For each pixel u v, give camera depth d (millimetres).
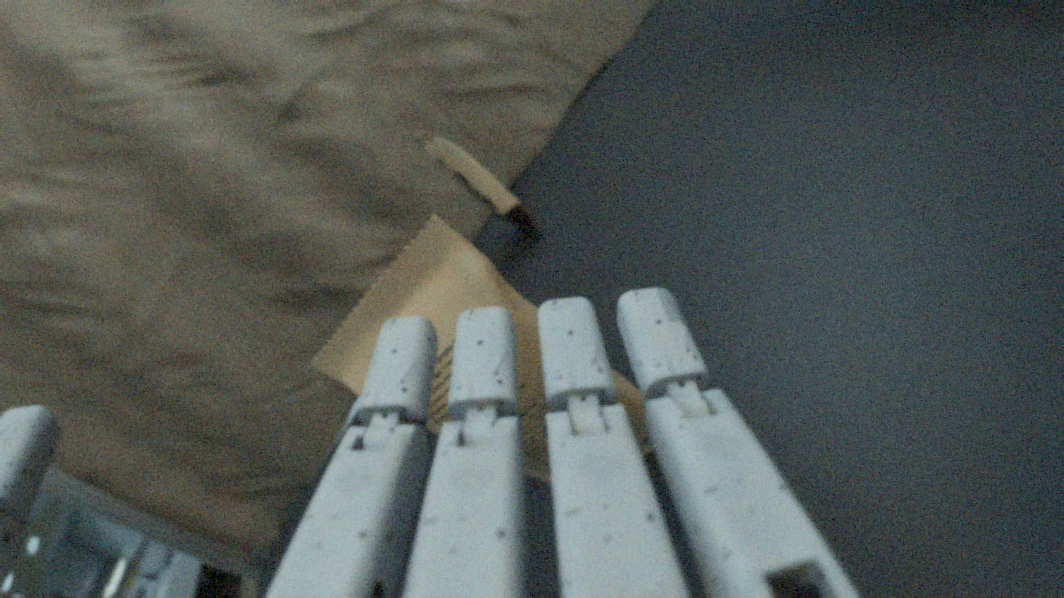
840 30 263
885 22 224
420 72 536
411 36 509
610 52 668
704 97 373
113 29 334
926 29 189
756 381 190
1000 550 72
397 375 83
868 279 166
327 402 584
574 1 610
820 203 210
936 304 132
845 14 266
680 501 56
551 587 203
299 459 566
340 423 593
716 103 351
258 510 572
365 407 77
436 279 130
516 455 64
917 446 114
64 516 4190
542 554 222
